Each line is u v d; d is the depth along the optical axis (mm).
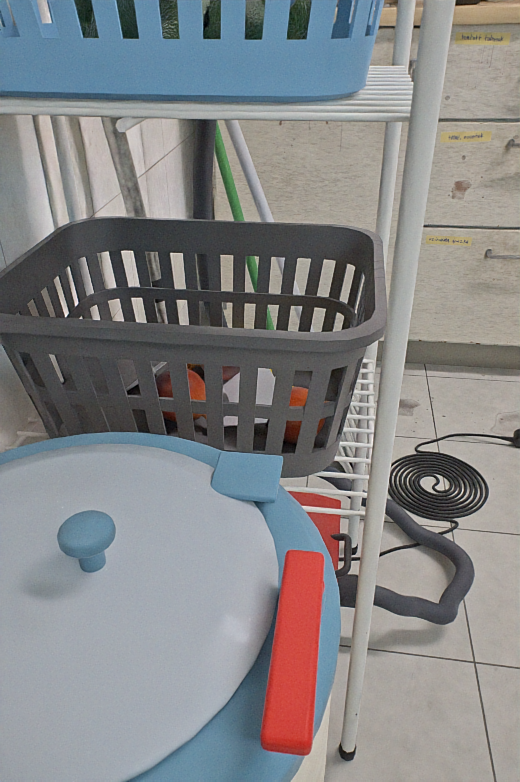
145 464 470
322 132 1462
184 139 1603
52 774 291
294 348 581
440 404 1645
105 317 925
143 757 300
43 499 437
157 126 1379
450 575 1164
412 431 1545
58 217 939
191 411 669
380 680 989
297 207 1562
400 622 1078
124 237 895
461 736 916
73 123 970
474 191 1485
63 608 359
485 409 1624
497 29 1312
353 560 1191
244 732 318
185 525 415
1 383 812
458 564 1122
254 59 490
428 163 455
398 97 541
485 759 890
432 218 1531
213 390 644
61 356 819
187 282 909
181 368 631
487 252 1551
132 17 543
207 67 499
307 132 1466
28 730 303
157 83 511
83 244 878
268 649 358
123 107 517
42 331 610
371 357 972
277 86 500
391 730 923
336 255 860
